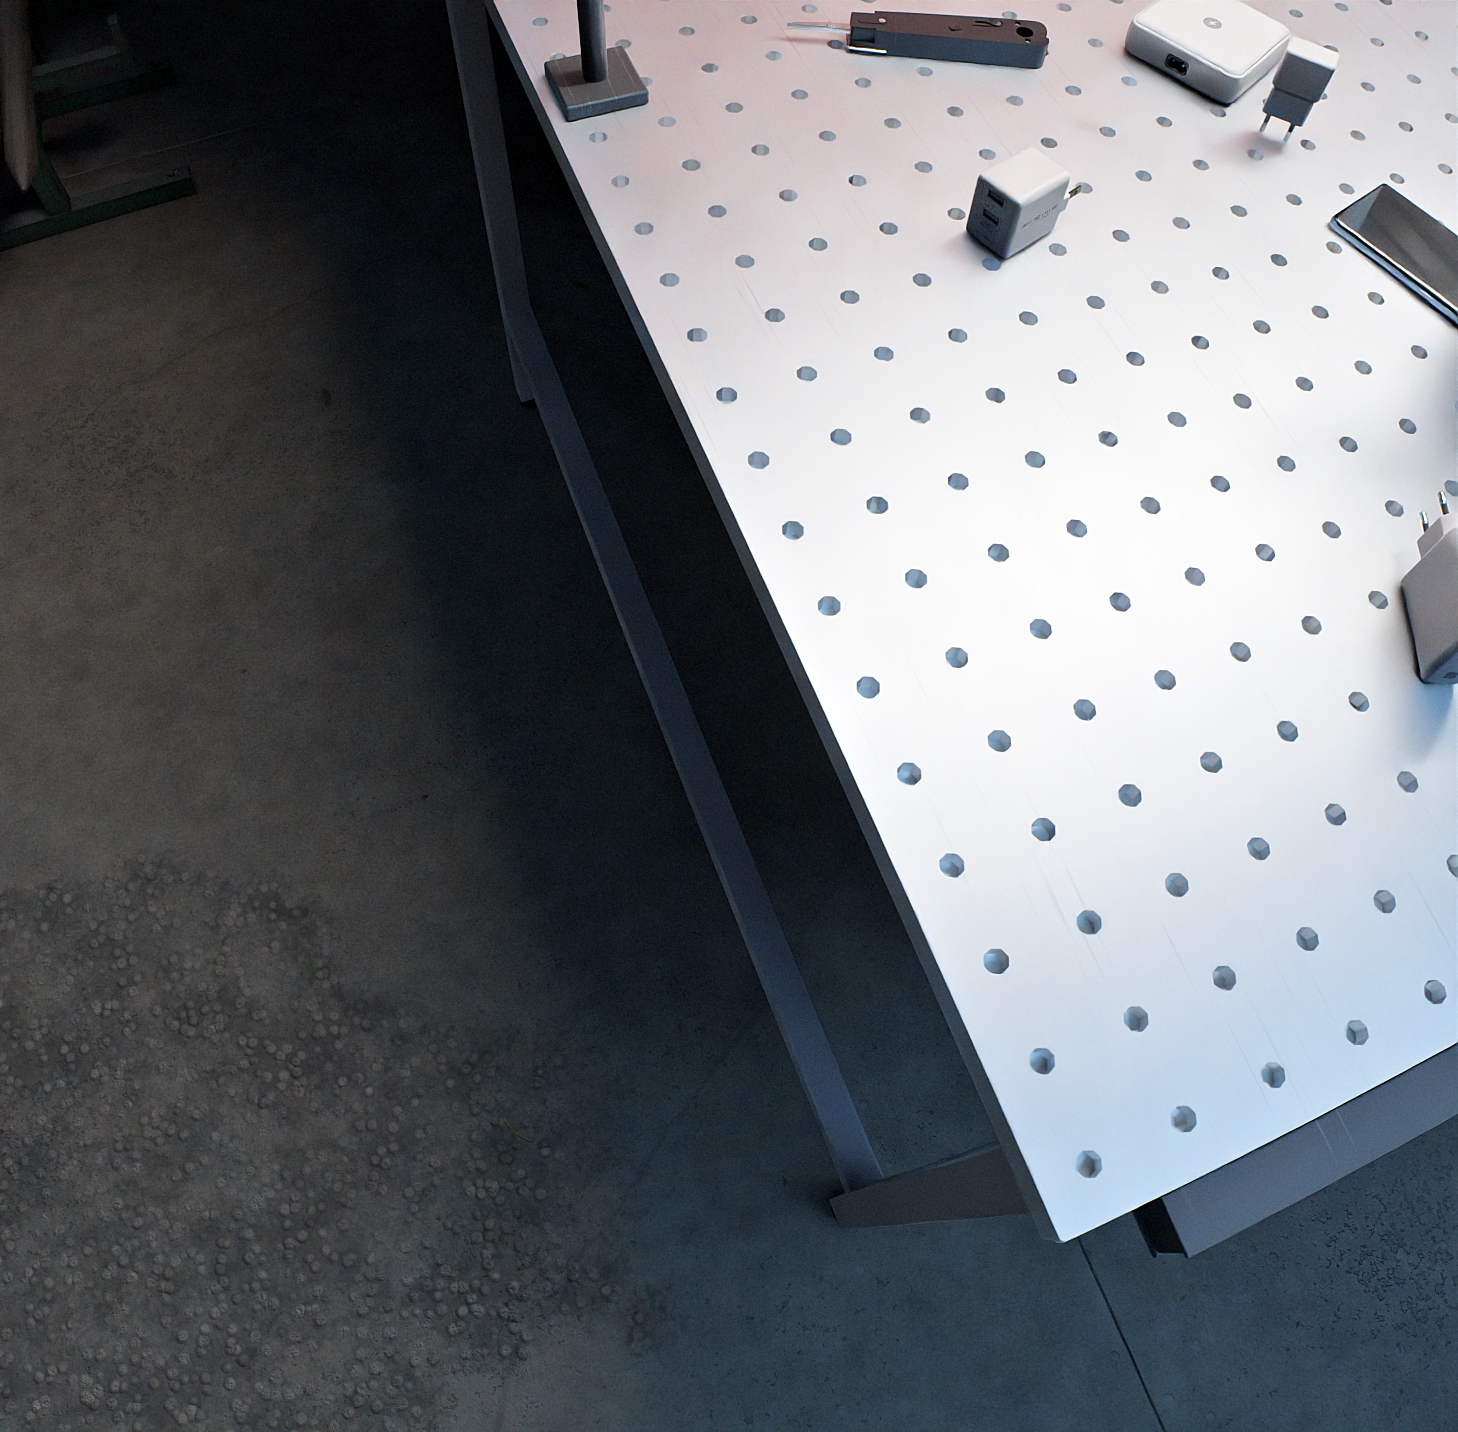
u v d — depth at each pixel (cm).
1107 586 62.0
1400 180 79.1
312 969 138.9
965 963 53.0
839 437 66.6
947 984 52.6
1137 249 73.6
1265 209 76.2
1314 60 72.8
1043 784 56.9
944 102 79.4
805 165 75.7
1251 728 58.7
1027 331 69.8
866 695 60.0
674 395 67.6
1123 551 63.1
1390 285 73.6
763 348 68.3
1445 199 78.0
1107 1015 52.1
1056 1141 49.6
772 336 68.7
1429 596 59.2
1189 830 56.1
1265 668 60.2
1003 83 80.7
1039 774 57.2
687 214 73.2
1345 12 88.0
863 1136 112.6
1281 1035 51.8
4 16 166.5
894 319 69.7
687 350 68.0
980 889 54.5
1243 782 57.3
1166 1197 48.9
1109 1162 49.2
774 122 77.6
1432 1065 51.6
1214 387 68.6
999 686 59.2
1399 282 73.8
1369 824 56.6
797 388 67.0
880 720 58.1
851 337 68.9
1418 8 89.1
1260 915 54.3
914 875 54.7
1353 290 73.2
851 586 61.4
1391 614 62.1
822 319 69.5
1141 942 53.6
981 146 77.4
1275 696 59.5
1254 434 67.2
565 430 148.2
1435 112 82.6
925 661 59.6
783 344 68.5
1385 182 78.4
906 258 72.1
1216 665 60.2
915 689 58.9
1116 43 83.8
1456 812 57.0
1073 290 71.6
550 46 80.8
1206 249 74.0
